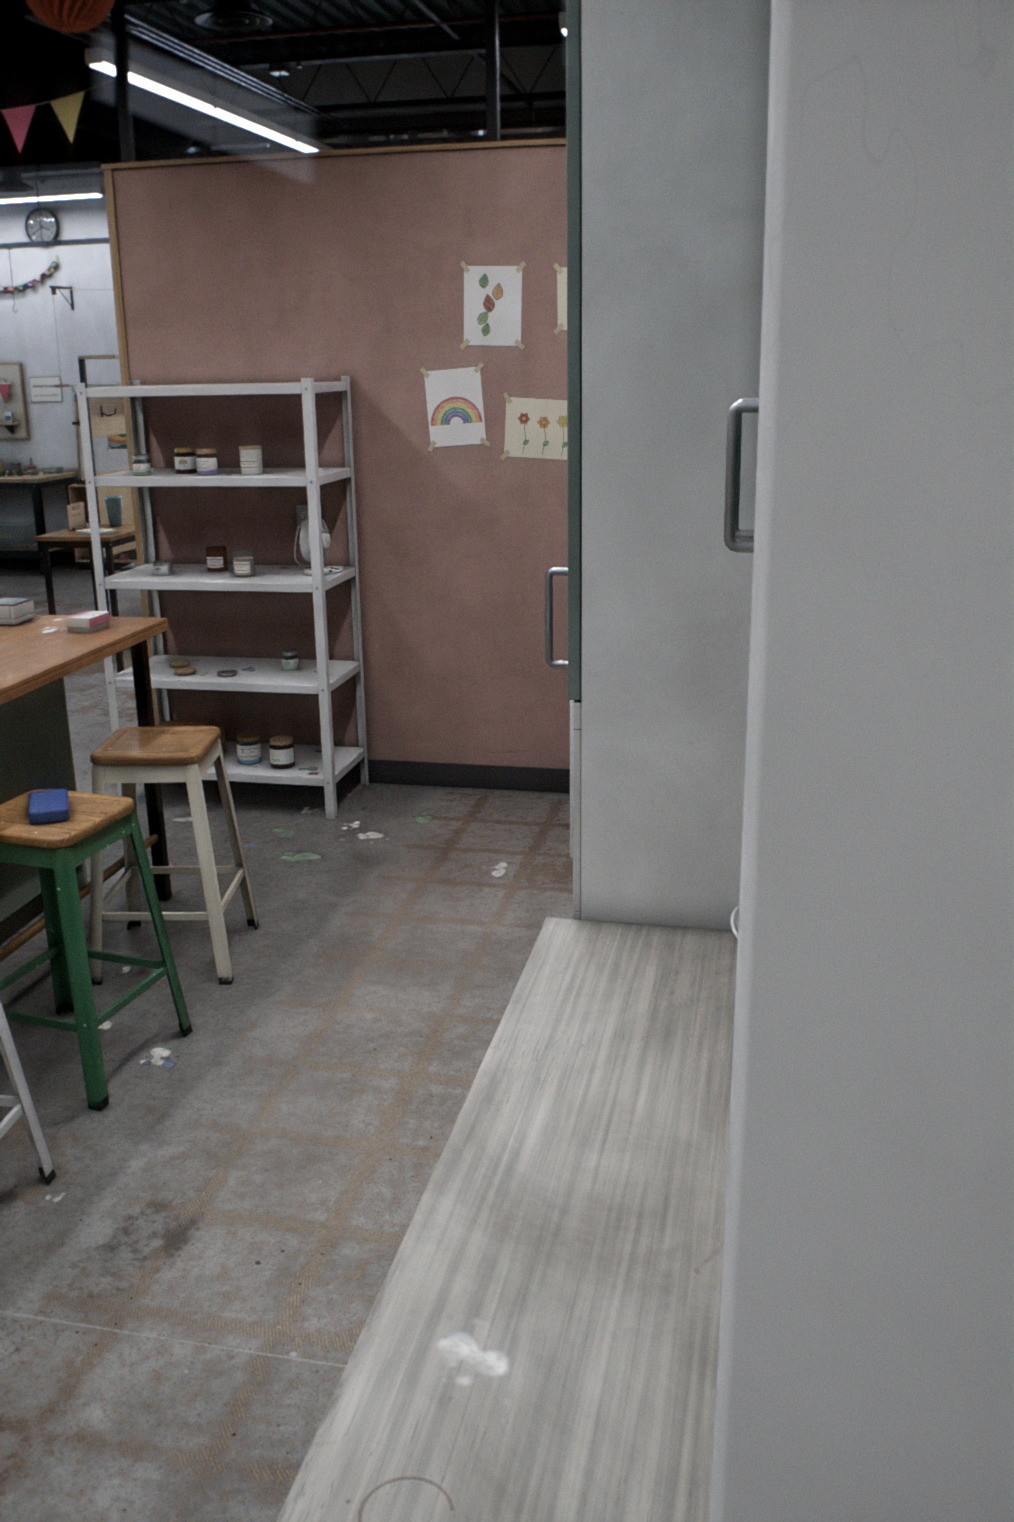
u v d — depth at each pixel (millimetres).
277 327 4945
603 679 1753
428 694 5258
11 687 3242
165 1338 2334
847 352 89
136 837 3205
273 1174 2815
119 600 9690
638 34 1512
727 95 1513
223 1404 2182
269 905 4216
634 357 1623
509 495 4955
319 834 4841
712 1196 1242
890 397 89
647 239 1578
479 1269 1146
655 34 1509
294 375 4987
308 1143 2927
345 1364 2271
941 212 85
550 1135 1345
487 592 5084
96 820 3046
